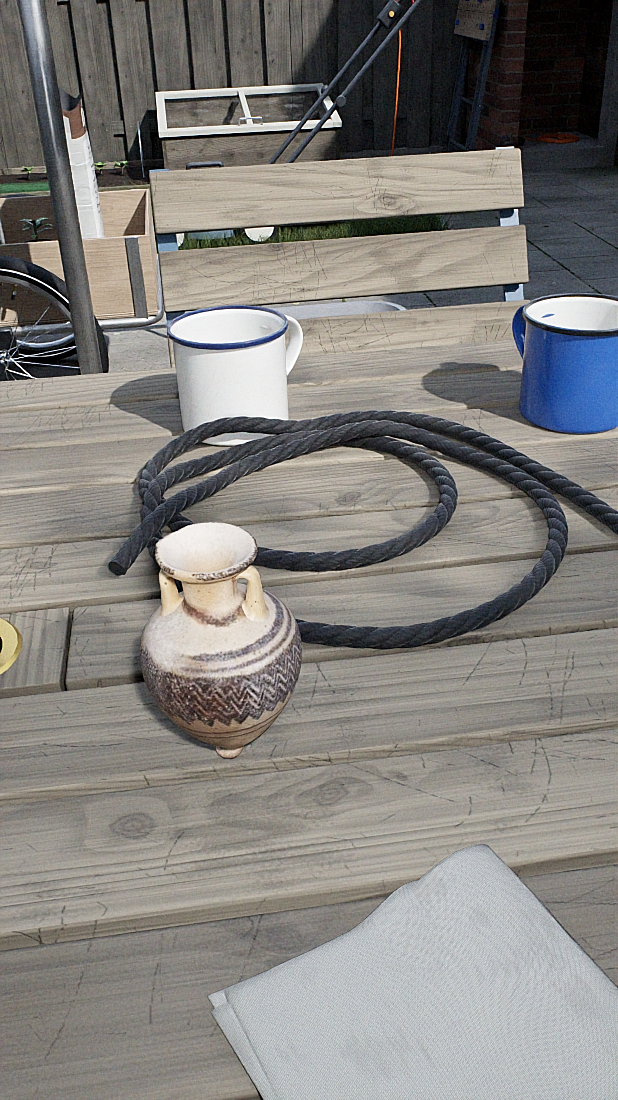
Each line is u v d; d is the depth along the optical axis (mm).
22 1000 333
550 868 382
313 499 635
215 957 345
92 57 5376
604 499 622
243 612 385
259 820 399
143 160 5597
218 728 385
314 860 381
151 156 5683
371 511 627
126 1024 324
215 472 678
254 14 5409
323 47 5513
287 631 390
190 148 5060
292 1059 305
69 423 755
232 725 385
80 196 2349
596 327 738
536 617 514
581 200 4692
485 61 5110
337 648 498
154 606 536
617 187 4918
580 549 576
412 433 678
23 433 742
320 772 422
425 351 864
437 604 528
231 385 681
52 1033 323
